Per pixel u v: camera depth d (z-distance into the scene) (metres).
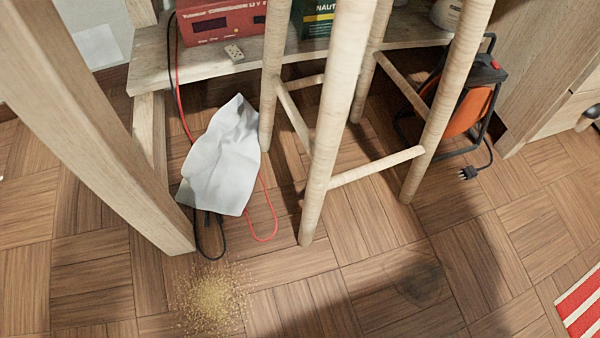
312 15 0.571
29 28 0.158
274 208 0.653
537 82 0.589
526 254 0.615
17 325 0.455
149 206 0.396
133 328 0.495
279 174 0.698
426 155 0.512
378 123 0.797
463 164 0.745
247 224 0.630
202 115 0.780
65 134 0.243
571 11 0.455
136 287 0.538
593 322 0.515
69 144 0.254
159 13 0.671
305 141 0.432
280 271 0.582
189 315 0.521
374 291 0.568
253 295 0.553
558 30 0.498
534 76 0.593
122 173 0.319
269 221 0.637
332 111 0.321
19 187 0.626
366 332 0.525
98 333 0.479
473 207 0.678
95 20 0.641
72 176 0.658
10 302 0.477
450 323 0.534
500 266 0.599
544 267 0.597
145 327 0.499
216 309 0.532
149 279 0.550
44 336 0.455
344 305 0.552
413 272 0.591
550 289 0.568
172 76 0.546
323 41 0.623
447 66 0.369
